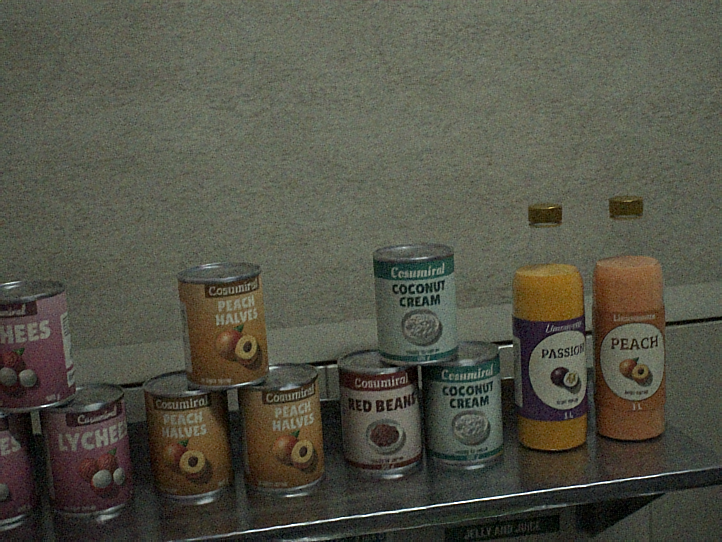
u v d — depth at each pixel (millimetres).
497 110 1353
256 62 1290
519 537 1459
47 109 1257
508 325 1404
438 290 1212
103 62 1259
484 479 1208
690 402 1471
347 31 1303
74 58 1253
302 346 1359
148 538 1116
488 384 1242
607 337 1272
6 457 1162
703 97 1399
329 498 1184
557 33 1350
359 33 1306
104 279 1302
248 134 1303
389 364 1248
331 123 1319
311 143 1319
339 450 1317
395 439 1234
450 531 1439
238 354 1177
